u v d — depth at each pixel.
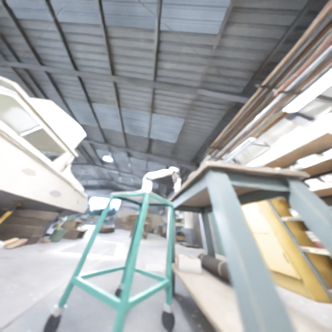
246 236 0.349
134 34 2.689
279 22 2.066
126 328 0.531
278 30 2.137
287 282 1.207
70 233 2.806
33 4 2.716
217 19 2.213
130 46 2.890
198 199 1.102
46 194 2.160
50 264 1.151
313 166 1.339
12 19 2.974
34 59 3.845
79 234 3.093
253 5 1.995
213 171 0.552
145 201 0.713
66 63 3.678
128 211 14.091
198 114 3.915
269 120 2.076
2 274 0.866
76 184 3.001
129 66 3.264
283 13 1.997
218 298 0.496
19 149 1.508
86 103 4.839
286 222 1.512
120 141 6.456
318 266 1.189
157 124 4.747
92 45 3.098
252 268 0.294
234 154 2.520
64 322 0.525
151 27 2.528
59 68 3.721
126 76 3.508
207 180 0.573
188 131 4.627
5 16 3.055
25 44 3.526
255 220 1.649
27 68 3.783
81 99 4.722
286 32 2.104
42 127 1.989
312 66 1.403
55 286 0.792
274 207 1.582
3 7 2.811
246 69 2.693
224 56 2.602
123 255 1.825
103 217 0.793
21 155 1.556
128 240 3.825
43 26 3.017
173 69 3.068
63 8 2.640
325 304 0.982
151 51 2.882
